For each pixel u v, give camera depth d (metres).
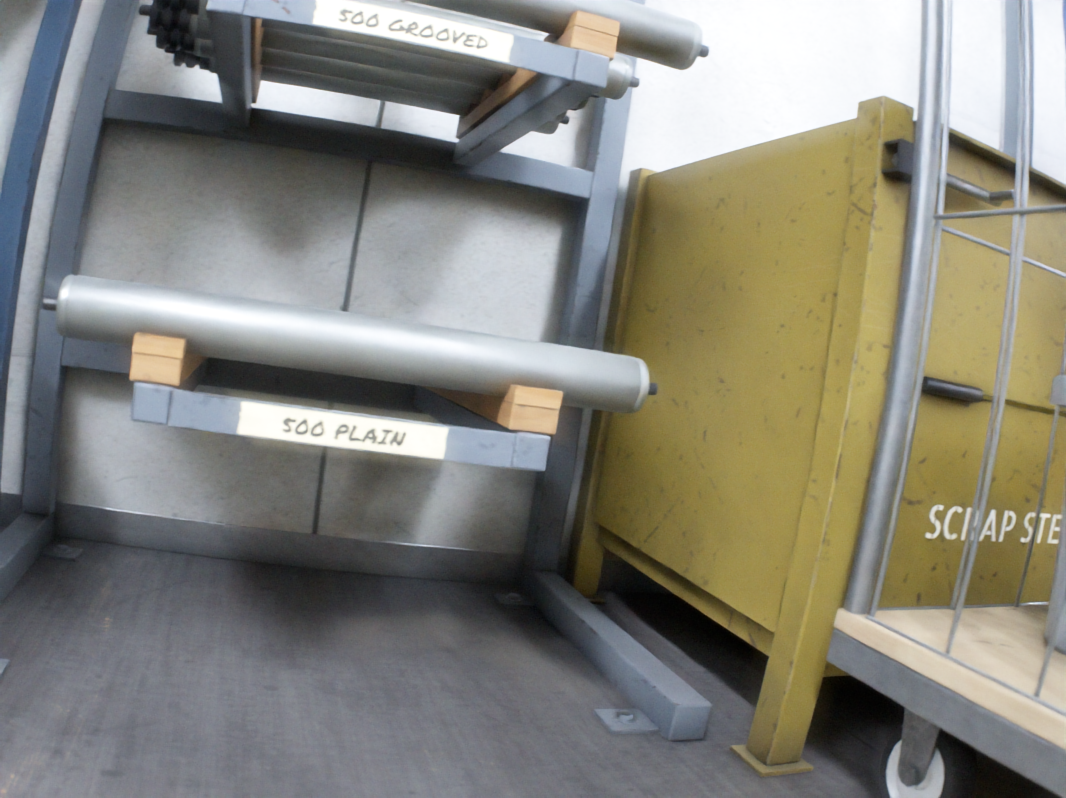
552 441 1.185
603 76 0.680
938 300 0.728
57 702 0.606
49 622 0.760
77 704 0.614
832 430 0.715
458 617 1.062
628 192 1.205
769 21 1.280
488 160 1.115
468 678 0.865
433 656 0.912
